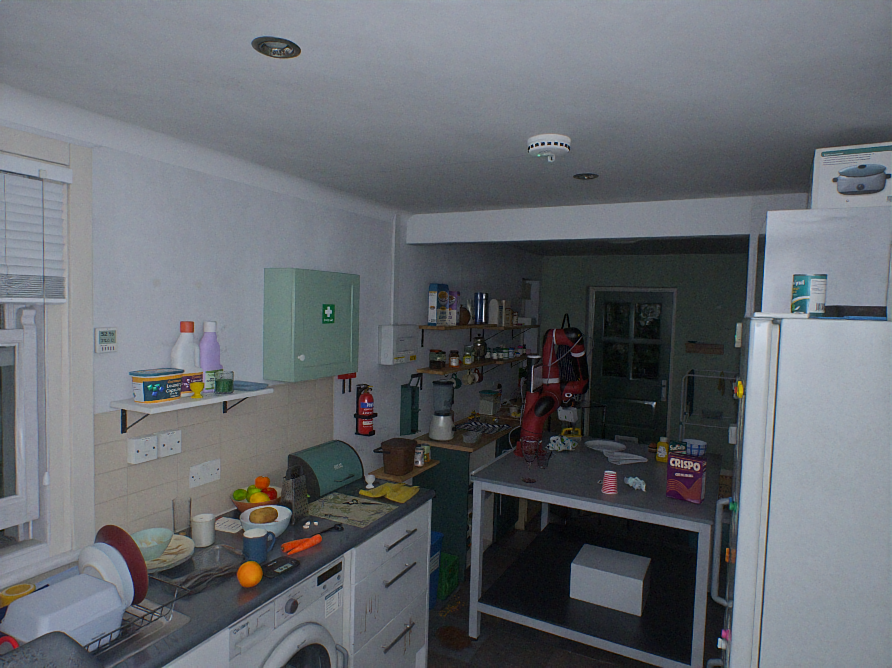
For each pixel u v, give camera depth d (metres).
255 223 2.417
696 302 5.474
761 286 1.863
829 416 1.177
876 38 1.121
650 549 3.657
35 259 1.624
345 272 3.002
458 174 2.405
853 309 1.346
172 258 2.065
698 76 1.331
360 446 3.208
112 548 1.502
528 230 3.178
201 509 2.228
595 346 6.150
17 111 1.587
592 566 2.984
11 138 1.566
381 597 2.336
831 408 1.175
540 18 1.085
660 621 2.810
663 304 5.816
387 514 2.365
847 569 1.173
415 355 3.514
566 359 6.068
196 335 2.176
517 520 4.455
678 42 1.165
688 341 5.445
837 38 1.127
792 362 1.204
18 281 1.590
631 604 2.871
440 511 3.675
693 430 5.529
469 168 2.294
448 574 3.427
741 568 1.264
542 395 3.380
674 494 2.666
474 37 1.170
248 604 1.643
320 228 2.801
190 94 1.542
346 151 2.086
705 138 1.806
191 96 1.557
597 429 6.174
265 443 2.525
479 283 4.623
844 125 1.642
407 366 3.640
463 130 1.797
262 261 2.464
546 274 6.148
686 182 2.431
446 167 2.288
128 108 1.670
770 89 1.395
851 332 1.155
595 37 1.155
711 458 3.436
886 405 1.132
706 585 2.438
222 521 2.224
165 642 1.442
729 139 1.809
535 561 3.441
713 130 1.724
